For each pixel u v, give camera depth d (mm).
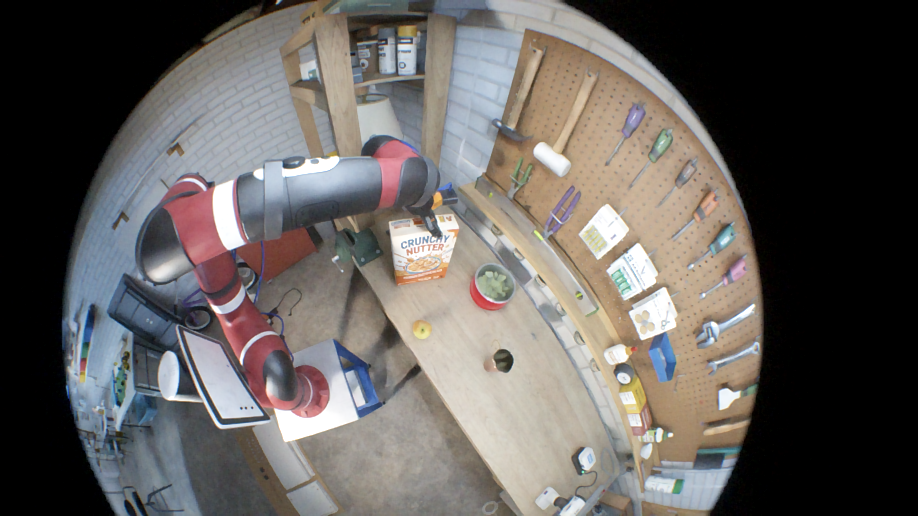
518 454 681
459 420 725
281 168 172
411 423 1532
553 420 718
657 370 317
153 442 1140
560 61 139
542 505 573
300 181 188
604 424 709
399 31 229
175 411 1372
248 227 181
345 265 1914
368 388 1393
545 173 464
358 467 1413
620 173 258
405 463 1436
